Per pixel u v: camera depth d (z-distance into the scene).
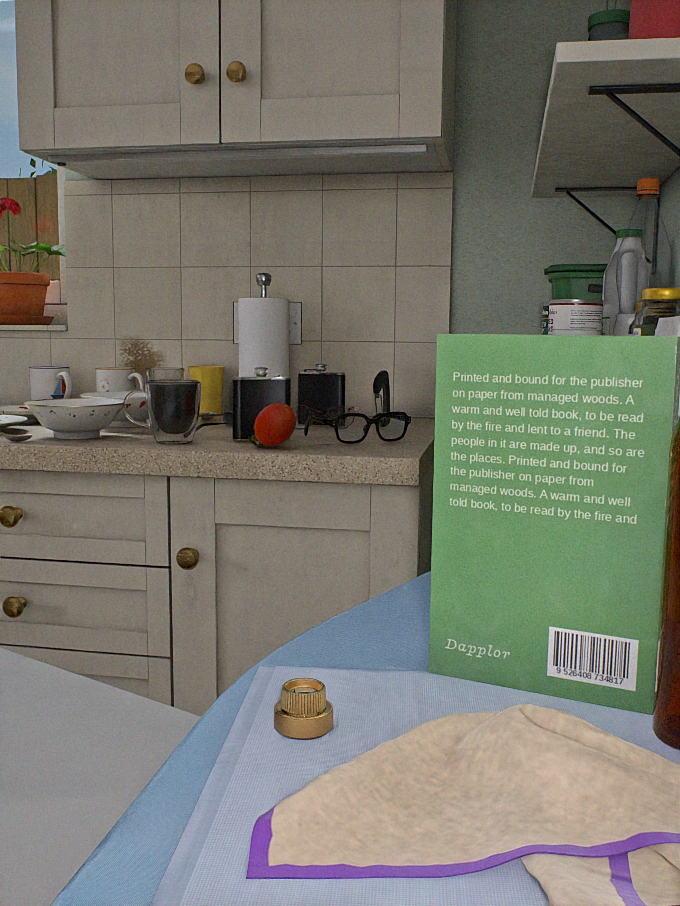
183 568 1.312
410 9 1.432
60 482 1.360
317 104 1.479
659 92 0.941
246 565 1.333
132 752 0.669
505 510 0.491
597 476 0.465
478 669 0.509
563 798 0.358
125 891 0.315
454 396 0.496
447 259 1.772
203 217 1.849
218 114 1.511
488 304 1.777
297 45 1.479
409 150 1.511
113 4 1.525
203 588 1.341
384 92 1.465
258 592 1.335
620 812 0.347
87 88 1.554
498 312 1.775
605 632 0.473
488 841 0.341
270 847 0.337
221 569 1.341
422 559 1.334
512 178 1.736
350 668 0.531
